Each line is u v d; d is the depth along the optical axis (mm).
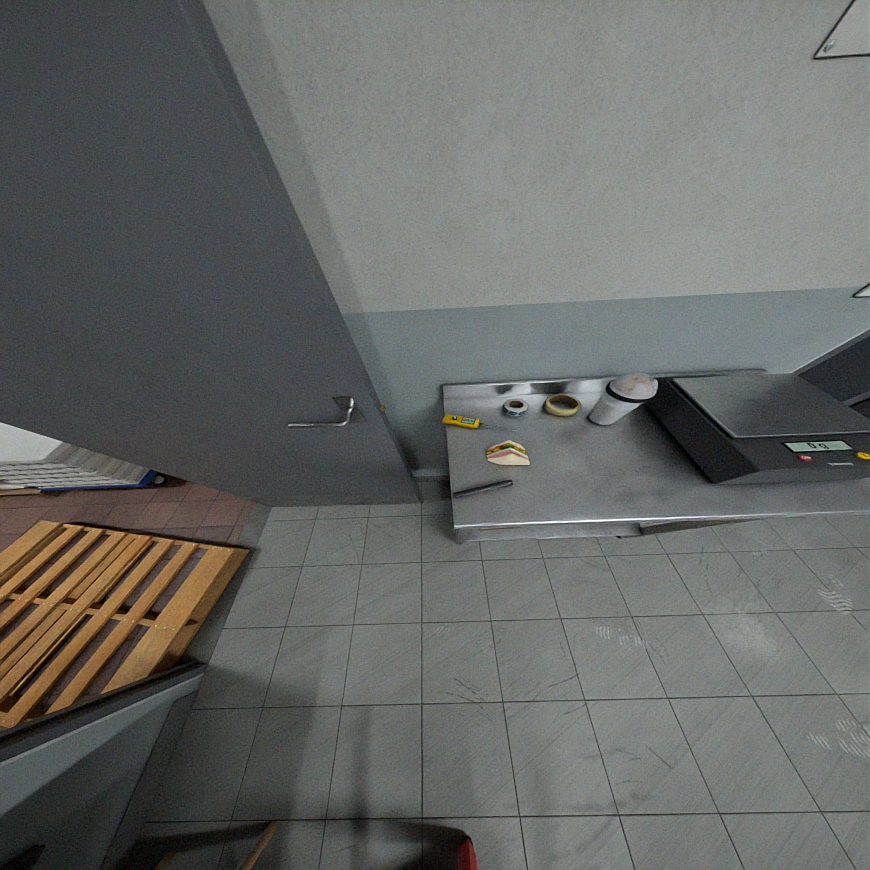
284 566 1247
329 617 1103
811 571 1140
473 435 647
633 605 1085
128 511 1481
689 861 702
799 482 525
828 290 488
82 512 1488
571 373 683
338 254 406
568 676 951
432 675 969
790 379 582
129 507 1498
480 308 500
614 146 308
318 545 1306
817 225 390
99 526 1427
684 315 529
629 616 1062
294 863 725
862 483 518
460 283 454
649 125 294
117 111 188
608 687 928
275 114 279
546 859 712
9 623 1062
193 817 783
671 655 977
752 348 620
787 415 512
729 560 1182
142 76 175
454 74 260
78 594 1189
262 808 788
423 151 307
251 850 704
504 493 537
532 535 1112
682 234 395
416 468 1322
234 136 200
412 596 1141
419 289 461
